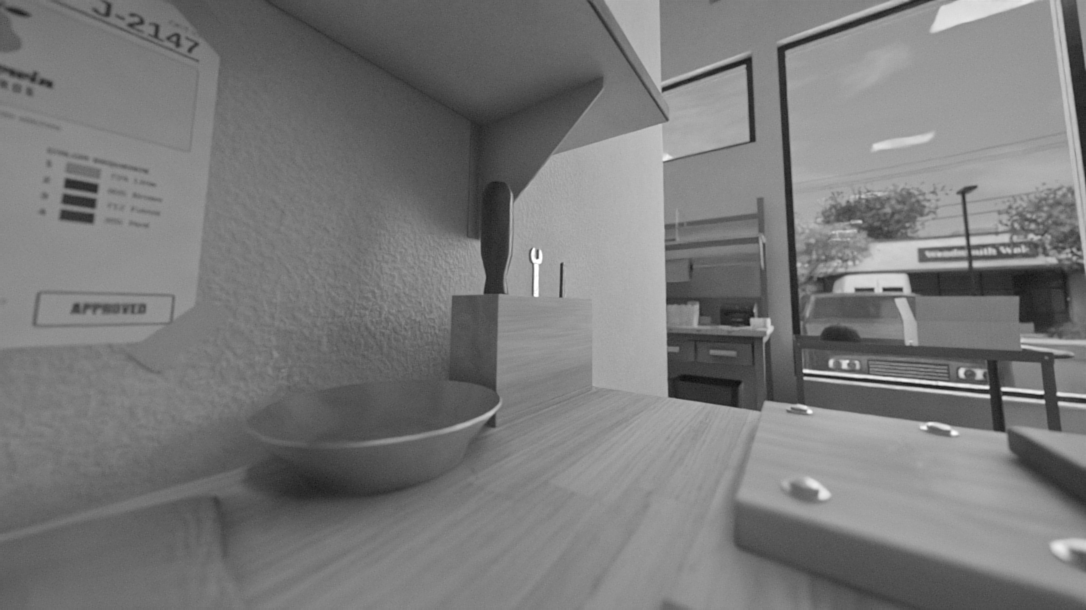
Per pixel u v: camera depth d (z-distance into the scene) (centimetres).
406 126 35.4
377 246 32.4
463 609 11.6
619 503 18.0
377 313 32.1
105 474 19.2
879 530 12.8
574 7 26.2
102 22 19.7
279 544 14.7
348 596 12.1
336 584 12.6
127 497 19.7
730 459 23.5
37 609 10.6
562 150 49.9
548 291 54.8
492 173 41.6
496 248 32.9
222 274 23.5
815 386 223.5
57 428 18.0
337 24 28.0
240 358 24.0
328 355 28.6
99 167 19.4
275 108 26.3
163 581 11.8
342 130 30.3
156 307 20.9
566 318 38.9
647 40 102.2
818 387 222.6
